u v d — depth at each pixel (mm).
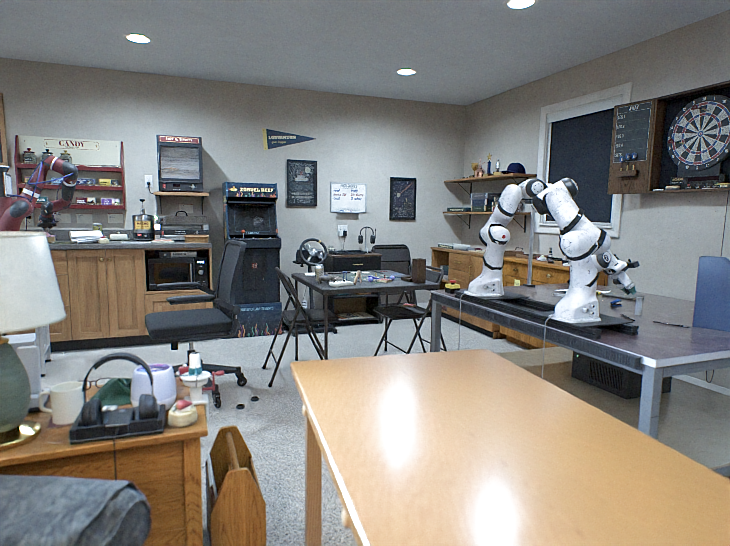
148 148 4707
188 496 1412
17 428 1323
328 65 4288
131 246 4195
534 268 4207
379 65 4269
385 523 721
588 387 2812
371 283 3449
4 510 913
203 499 2087
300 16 3220
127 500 953
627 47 3749
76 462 1310
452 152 5839
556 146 4510
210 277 4477
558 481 841
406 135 5609
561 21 3261
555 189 2282
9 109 4299
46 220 4019
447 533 701
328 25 3368
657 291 3576
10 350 1298
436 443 970
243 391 3322
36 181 3586
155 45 3839
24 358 1501
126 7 3128
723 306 2185
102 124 4552
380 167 5547
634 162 3581
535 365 3202
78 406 1422
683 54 3346
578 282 2167
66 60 4280
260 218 4783
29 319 1217
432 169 5775
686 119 3296
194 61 4234
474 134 5686
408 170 5670
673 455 939
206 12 3181
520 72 4441
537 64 4199
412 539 687
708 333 2146
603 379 2770
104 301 4199
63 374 3629
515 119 4994
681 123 3328
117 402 1566
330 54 3987
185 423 1400
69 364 3860
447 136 5790
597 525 725
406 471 865
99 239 4181
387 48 3824
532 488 818
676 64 3393
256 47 3843
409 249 5799
